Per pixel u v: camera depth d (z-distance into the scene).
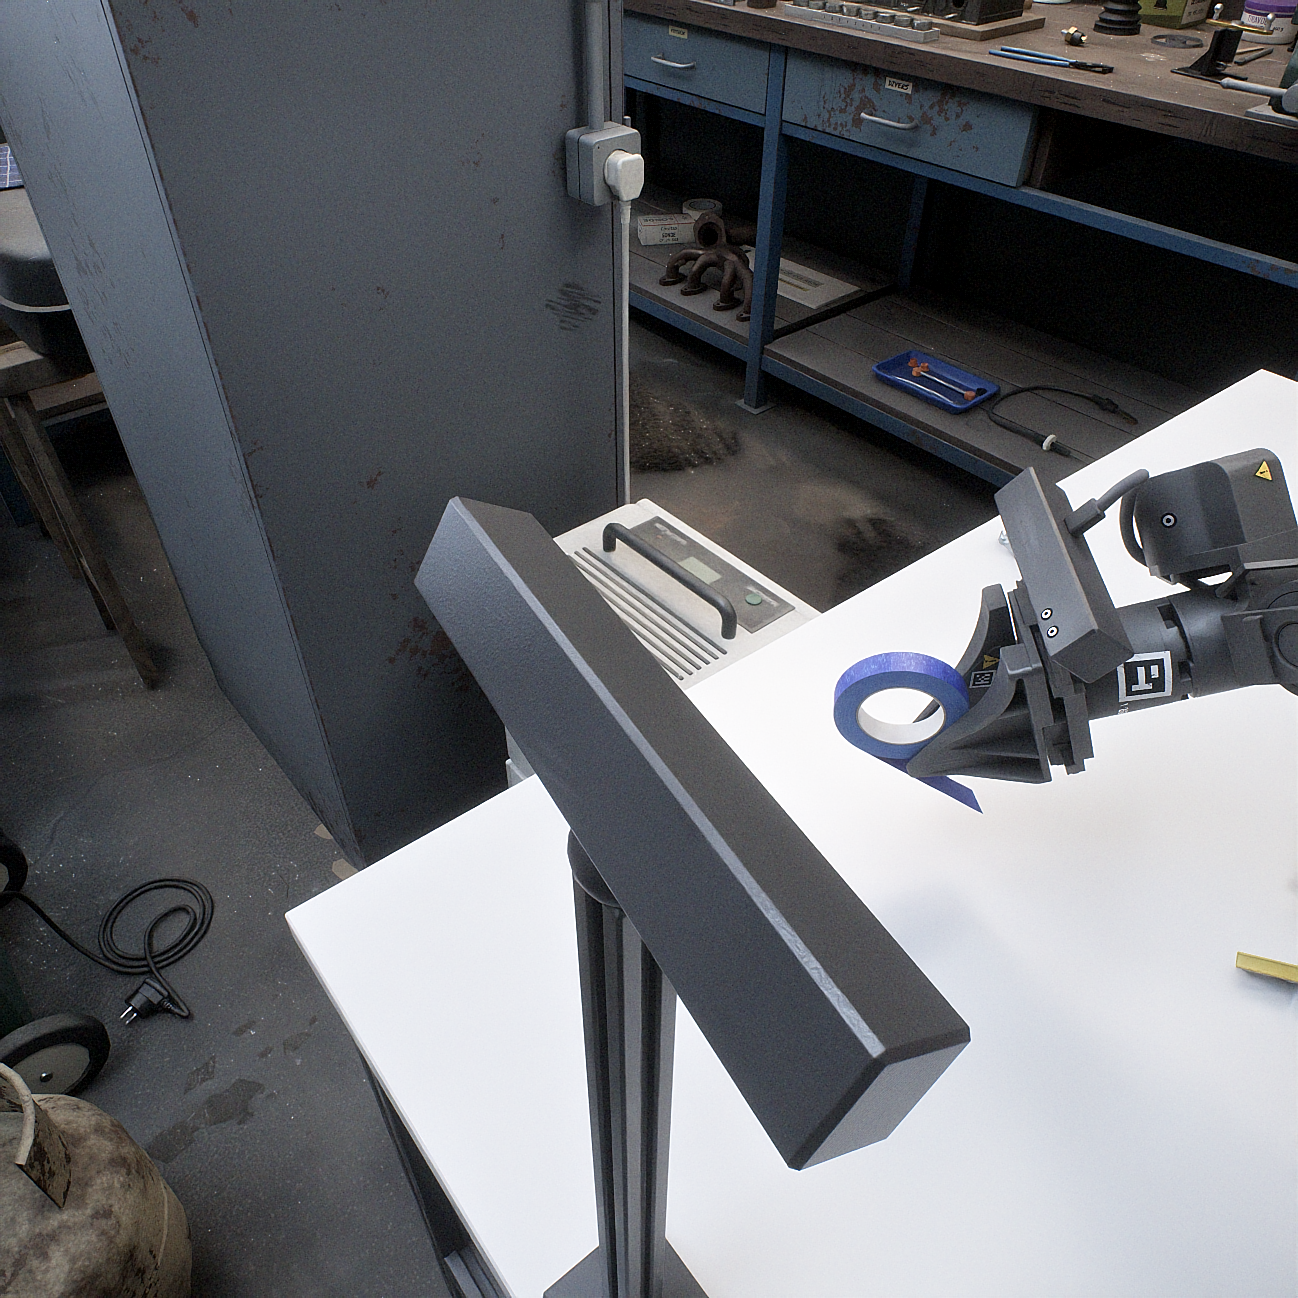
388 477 1.134
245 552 1.182
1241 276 2.209
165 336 1.041
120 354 1.247
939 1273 0.479
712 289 2.757
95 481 2.349
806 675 0.790
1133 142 1.958
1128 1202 0.503
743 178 3.191
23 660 1.886
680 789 0.184
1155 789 0.704
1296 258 2.114
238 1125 1.248
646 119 3.411
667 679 0.221
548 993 0.587
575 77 1.032
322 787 1.444
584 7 0.999
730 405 2.632
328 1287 1.117
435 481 1.180
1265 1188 0.508
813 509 2.271
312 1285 1.118
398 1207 1.178
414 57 0.917
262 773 1.679
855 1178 0.511
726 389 2.698
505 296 1.112
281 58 0.846
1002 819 0.684
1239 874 0.651
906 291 2.751
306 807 1.625
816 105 2.070
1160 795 0.700
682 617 1.084
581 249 1.147
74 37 0.850
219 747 1.722
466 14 0.927
